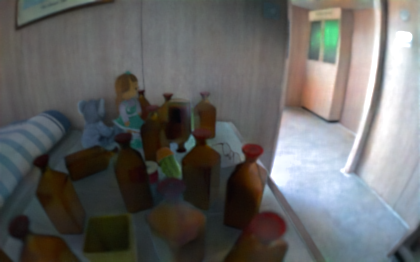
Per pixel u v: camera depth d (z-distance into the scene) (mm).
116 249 313
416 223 520
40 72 751
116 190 484
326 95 2612
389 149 1086
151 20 776
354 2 1649
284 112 3133
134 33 788
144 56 846
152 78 898
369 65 1921
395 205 969
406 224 811
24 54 678
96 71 828
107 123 952
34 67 728
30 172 500
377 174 1206
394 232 801
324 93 2653
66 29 697
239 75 962
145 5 738
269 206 446
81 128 934
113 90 886
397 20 785
